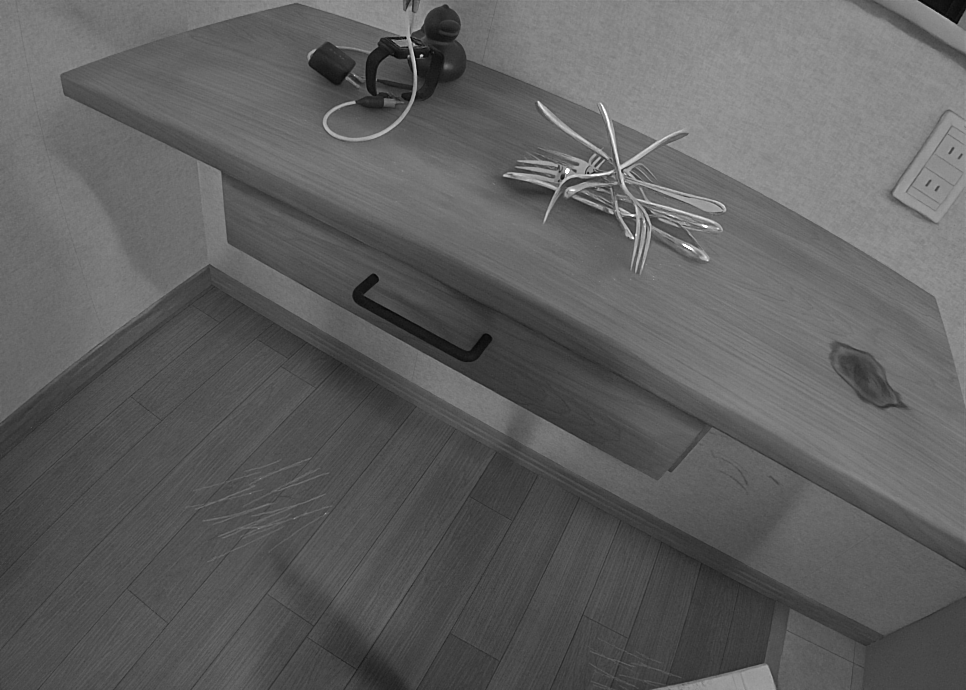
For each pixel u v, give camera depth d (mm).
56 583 788
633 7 577
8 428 901
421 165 485
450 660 892
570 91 676
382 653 874
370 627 898
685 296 445
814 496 888
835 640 1055
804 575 1018
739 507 987
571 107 664
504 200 476
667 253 483
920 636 908
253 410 1123
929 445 401
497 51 682
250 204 486
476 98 615
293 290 1192
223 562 905
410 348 1130
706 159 651
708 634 1018
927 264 587
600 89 657
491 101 618
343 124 507
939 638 854
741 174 642
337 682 824
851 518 877
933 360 494
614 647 966
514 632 949
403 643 893
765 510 961
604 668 936
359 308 505
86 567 823
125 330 1110
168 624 808
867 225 600
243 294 1283
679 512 1070
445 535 1047
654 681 935
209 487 988
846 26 484
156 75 510
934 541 353
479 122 572
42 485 888
